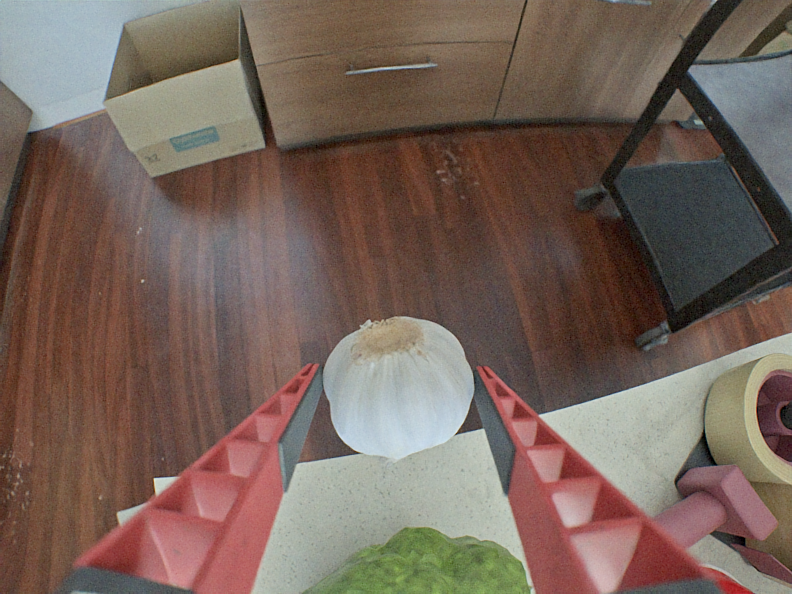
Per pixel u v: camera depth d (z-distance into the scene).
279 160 1.483
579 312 1.309
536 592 0.067
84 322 1.250
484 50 1.136
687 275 1.152
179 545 0.063
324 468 0.281
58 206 1.415
